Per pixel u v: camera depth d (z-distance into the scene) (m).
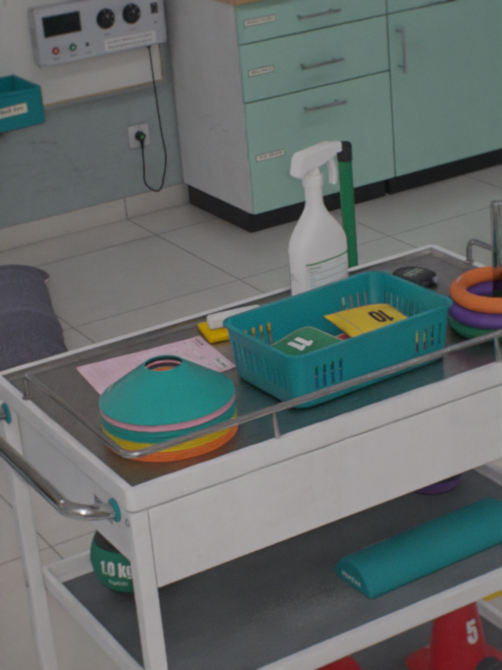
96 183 5.723
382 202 5.741
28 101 5.179
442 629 2.685
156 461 2.116
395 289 2.420
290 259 2.513
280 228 5.572
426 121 5.723
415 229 5.441
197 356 2.428
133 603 2.460
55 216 5.668
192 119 5.687
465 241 5.287
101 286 5.189
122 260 5.405
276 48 5.308
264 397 2.272
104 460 2.131
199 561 2.106
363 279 2.445
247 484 2.109
